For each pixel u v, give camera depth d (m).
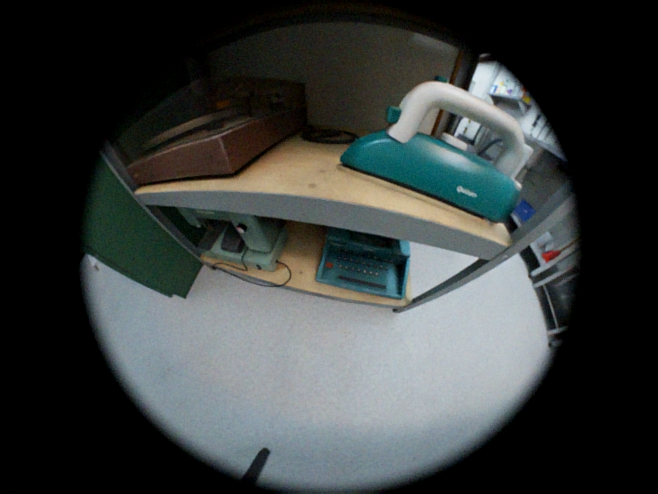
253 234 0.361
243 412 0.271
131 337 0.294
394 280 0.472
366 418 0.290
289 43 0.189
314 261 0.521
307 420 0.284
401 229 0.160
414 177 0.145
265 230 0.382
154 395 0.196
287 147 0.245
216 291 0.518
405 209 0.145
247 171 0.185
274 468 0.155
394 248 0.459
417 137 0.122
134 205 0.224
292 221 0.629
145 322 0.361
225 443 0.181
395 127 0.120
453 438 0.184
